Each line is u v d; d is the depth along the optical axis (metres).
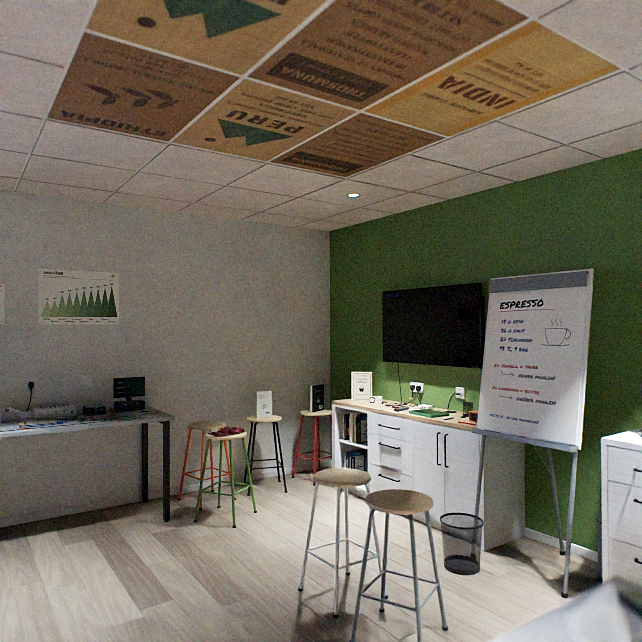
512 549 3.495
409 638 2.497
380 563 2.874
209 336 4.890
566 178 3.482
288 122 2.704
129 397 4.358
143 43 1.952
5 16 1.762
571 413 2.967
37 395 4.084
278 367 5.303
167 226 4.679
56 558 3.390
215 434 4.021
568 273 3.087
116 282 4.420
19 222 4.029
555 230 3.545
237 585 3.021
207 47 1.981
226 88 2.319
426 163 3.352
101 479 4.340
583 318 2.998
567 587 2.869
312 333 5.541
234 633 2.545
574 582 3.038
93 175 3.579
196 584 3.035
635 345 3.126
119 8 1.738
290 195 4.140
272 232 5.283
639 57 2.049
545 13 1.774
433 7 1.741
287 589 2.972
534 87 2.323
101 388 4.349
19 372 4.017
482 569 3.207
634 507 2.559
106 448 4.366
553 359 3.107
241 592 2.941
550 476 3.569
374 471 4.373
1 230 3.962
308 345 5.511
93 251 4.327
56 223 4.174
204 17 1.791
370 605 2.796
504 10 1.759
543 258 3.616
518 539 3.660
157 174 3.580
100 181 3.725
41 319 4.099
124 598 2.881
